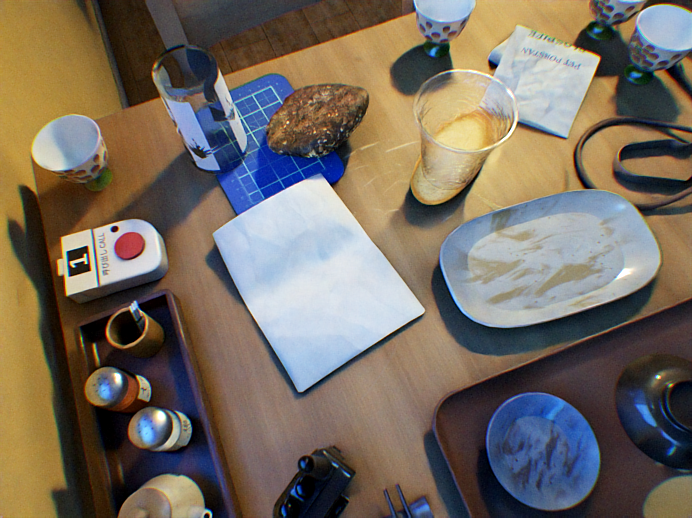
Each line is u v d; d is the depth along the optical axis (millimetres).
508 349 466
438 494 419
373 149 563
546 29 627
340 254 510
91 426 452
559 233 503
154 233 501
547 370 447
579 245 497
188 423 428
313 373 454
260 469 432
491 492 412
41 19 979
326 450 343
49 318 548
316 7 1679
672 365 432
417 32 633
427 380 457
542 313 463
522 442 419
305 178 548
